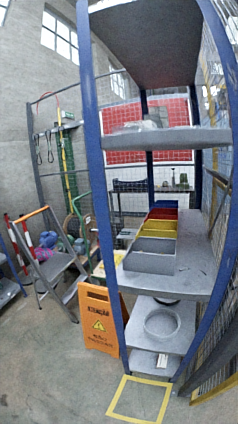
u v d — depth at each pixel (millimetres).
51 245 2175
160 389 626
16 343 969
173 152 1483
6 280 1591
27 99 1880
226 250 309
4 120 1616
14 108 1714
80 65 281
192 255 544
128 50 423
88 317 948
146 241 573
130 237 2055
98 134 329
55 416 428
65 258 1476
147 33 317
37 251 2043
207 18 144
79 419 433
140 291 439
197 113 785
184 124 1371
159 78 674
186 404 471
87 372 797
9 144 1763
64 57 2377
